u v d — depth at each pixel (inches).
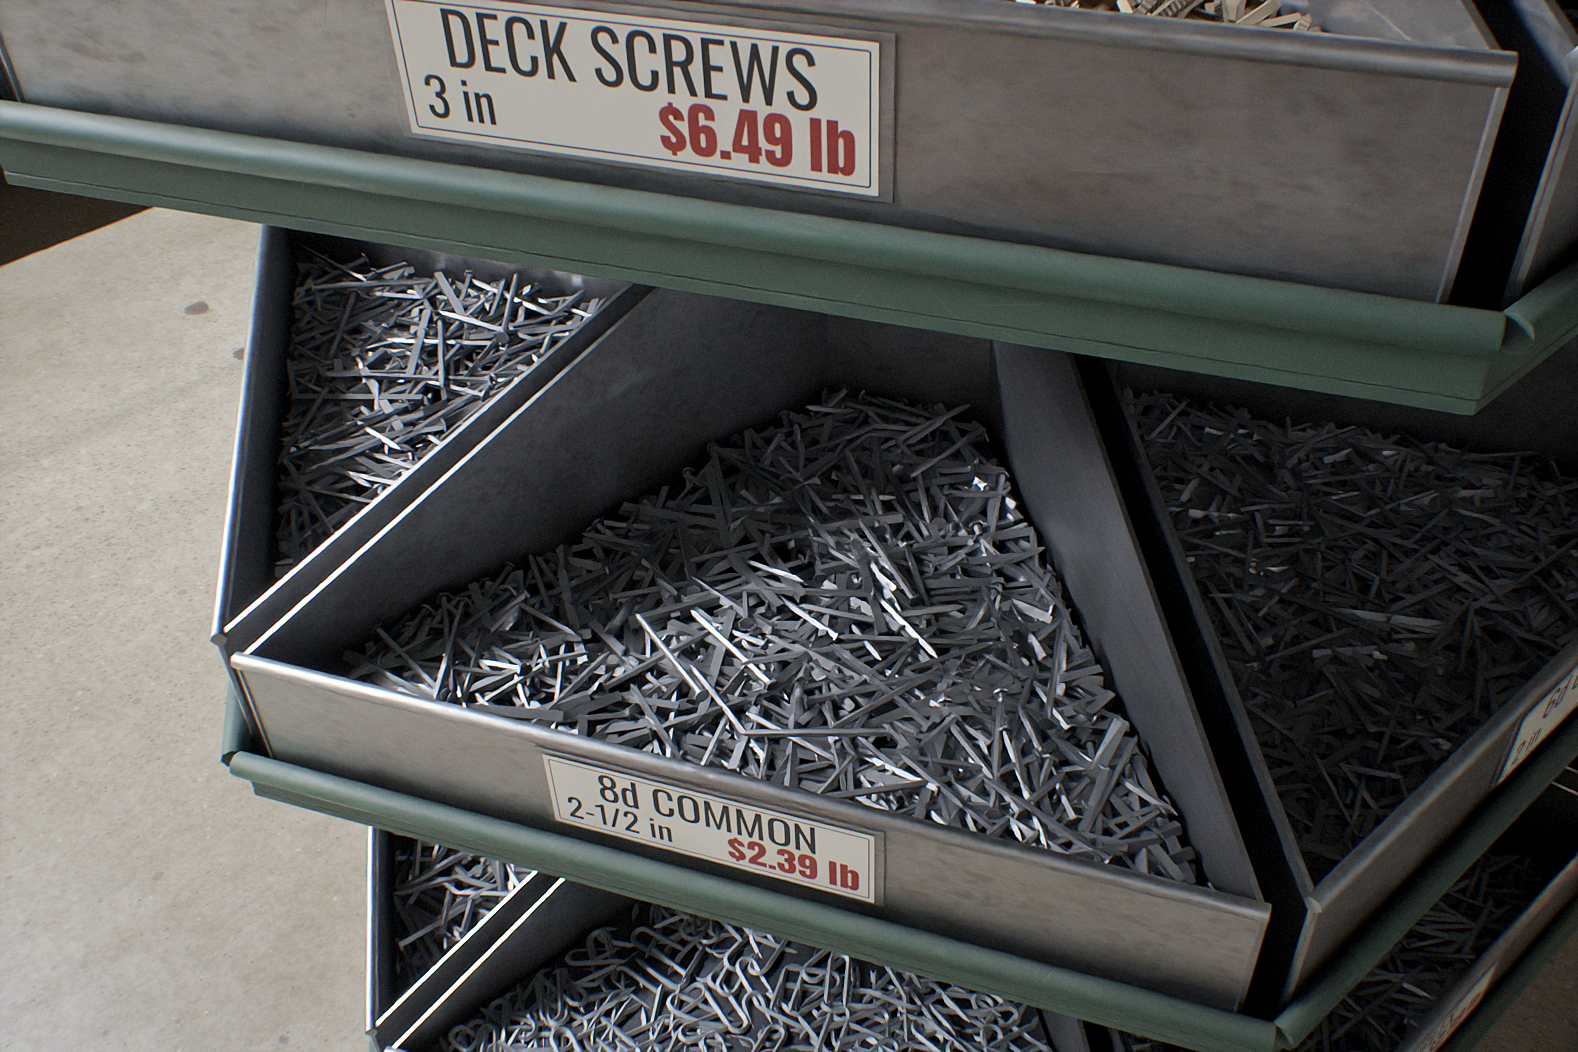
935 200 16.27
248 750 28.21
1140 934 23.06
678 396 30.59
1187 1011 23.28
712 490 30.73
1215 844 23.24
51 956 54.62
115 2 18.12
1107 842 23.98
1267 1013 24.25
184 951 54.60
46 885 56.95
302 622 26.82
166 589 68.96
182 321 85.52
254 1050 51.59
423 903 39.88
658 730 26.32
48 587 69.31
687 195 17.24
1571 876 37.09
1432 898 24.76
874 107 15.73
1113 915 22.98
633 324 28.79
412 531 27.53
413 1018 35.82
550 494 29.46
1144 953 23.32
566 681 27.45
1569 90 13.89
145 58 18.51
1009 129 15.48
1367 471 32.54
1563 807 38.86
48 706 63.78
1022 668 26.92
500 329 37.22
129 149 18.80
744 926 26.08
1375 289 15.30
